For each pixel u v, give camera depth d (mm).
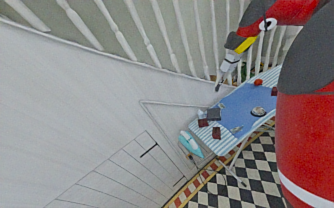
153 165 1137
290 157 270
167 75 799
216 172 1546
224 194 1391
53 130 641
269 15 478
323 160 236
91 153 785
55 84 568
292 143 256
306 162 252
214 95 1121
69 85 589
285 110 248
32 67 523
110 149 836
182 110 1008
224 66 645
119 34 596
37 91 556
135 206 1258
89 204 961
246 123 891
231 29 1987
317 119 215
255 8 476
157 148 1066
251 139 1666
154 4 619
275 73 1124
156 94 820
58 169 737
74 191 853
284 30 1173
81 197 900
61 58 542
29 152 642
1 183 656
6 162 625
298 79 215
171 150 1168
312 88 204
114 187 1011
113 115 742
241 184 1398
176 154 1235
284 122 256
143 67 703
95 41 569
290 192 310
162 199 1467
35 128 609
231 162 1562
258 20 488
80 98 628
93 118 697
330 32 188
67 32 1161
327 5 201
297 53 215
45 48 515
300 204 302
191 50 1798
